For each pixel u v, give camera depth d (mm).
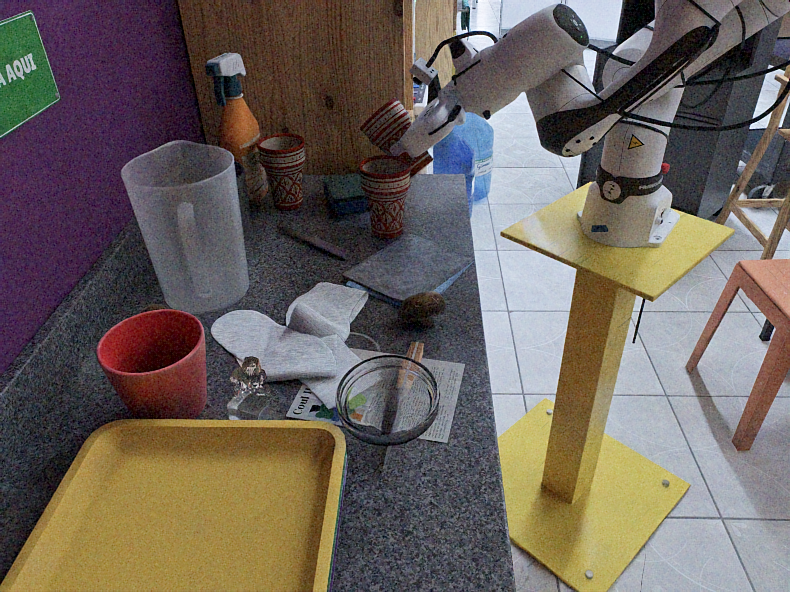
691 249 1216
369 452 639
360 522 571
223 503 558
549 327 2341
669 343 2251
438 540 554
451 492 596
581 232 1281
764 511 1668
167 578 500
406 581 523
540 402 2000
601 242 1240
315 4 1089
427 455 634
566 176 3454
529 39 849
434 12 3242
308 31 1115
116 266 849
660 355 2198
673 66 832
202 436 608
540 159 3654
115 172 886
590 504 1680
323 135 1223
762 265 1834
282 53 1138
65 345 729
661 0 823
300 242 997
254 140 1067
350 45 1126
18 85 671
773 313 1696
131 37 933
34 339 691
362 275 898
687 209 2798
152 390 616
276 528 536
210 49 1138
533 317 2394
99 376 743
